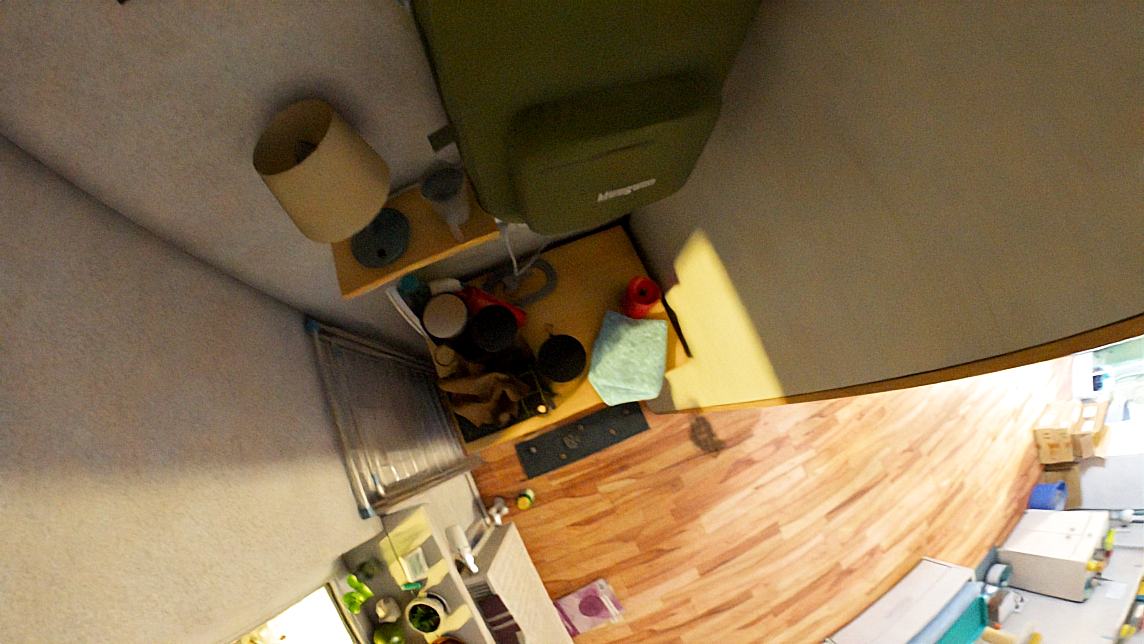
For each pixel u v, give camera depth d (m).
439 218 0.593
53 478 0.138
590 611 1.502
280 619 1.403
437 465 1.243
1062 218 0.139
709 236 0.705
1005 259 0.203
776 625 1.482
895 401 1.775
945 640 0.981
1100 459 1.095
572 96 0.301
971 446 1.705
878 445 1.715
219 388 0.455
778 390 0.662
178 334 0.396
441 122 0.513
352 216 0.410
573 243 1.064
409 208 0.596
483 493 1.638
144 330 0.329
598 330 1.008
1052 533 1.150
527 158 0.320
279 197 0.347
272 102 0.339
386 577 0.744
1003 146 0.169
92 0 0.095
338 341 0.889
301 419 0.657
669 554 1.587
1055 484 1.415
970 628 0.981
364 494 0.729
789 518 1.627
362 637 0.640
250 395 0.528
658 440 1.716
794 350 0.576
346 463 0.755
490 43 0.225
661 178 0.433
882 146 0.290
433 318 0.731
